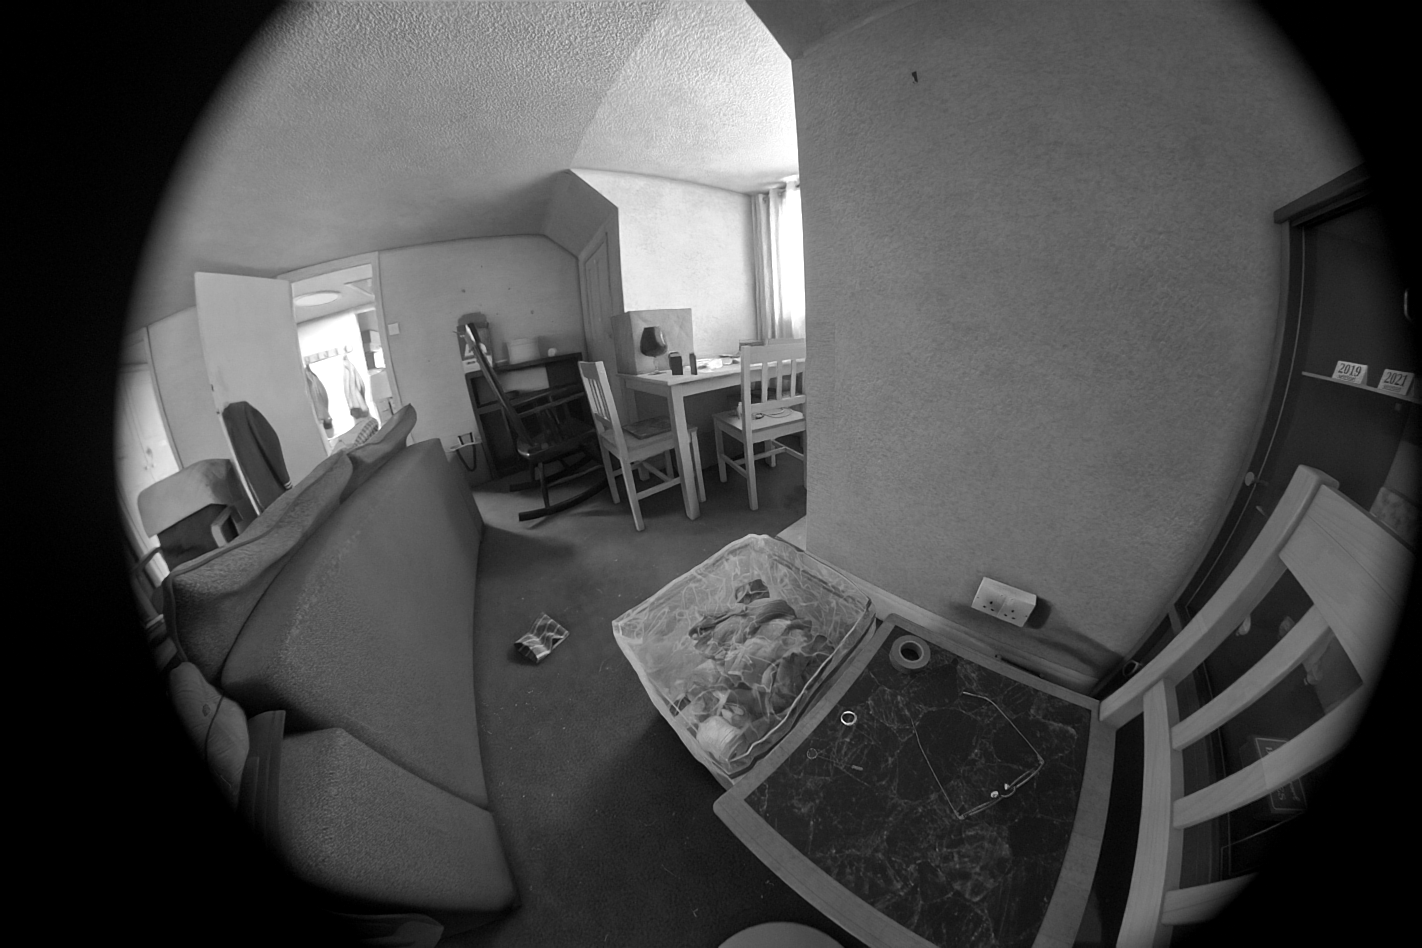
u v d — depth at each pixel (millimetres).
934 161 459
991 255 462
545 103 670
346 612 224
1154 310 278
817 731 298
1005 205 406
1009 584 591
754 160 1546
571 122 840
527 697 587
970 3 219
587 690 657
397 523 514
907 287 608
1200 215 159
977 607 629
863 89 473
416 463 736
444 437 1800
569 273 2290
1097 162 254
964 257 500
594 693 652
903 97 429
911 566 794
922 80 384
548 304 2236
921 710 303
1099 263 325
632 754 504
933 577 749
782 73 774
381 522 439
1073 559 470
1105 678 387
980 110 348
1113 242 294
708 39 563
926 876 111
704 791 438
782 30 448
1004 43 238
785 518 1538
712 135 1212
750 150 1416
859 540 911
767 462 2178
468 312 1755
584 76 604
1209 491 245
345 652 181
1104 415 389
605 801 378
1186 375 259
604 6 340
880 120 488
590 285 2170
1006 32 221
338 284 1081
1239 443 193
